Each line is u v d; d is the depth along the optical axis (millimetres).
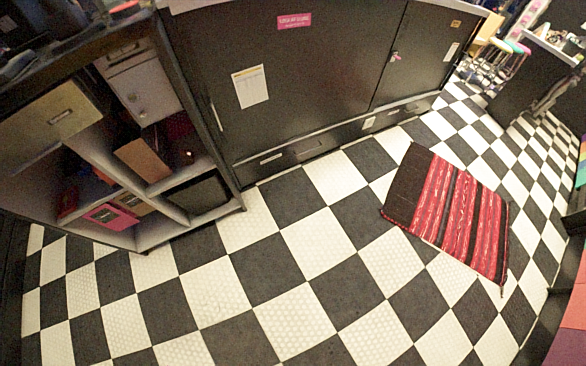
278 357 697
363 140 1308
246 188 1113
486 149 1343
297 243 969
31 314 609
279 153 987
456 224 993
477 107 1663
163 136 640
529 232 956
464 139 1381
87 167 488
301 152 1025
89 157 340
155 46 260
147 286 814
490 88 1544
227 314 786
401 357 676
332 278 884
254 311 801
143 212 709
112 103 506
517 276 814
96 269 819
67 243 868
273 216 1036
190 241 952
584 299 476
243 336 739
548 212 1033
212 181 735
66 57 163
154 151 503
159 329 715
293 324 776
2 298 532
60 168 488
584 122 1518
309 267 911
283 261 923
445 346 678
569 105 1640
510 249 907
